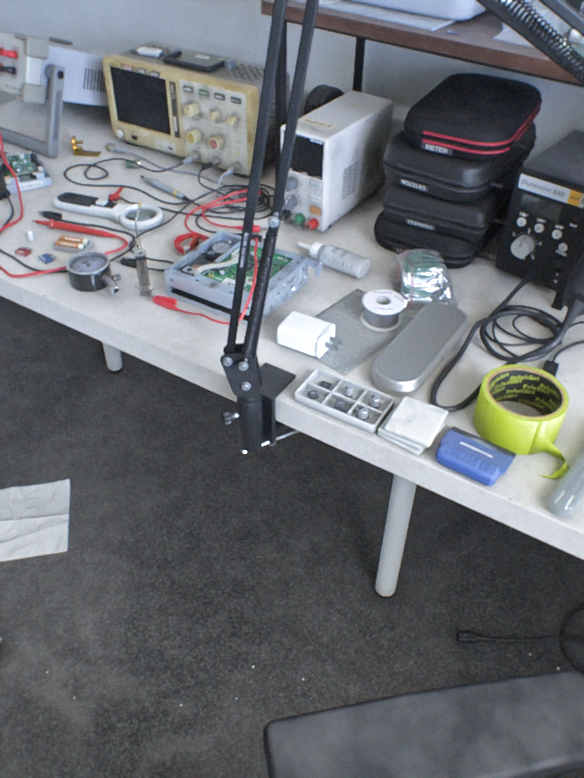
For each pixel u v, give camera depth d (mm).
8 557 1476
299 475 1659
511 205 902
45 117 1365
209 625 1368
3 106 1404
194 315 886
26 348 1999
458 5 826
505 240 934
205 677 1290
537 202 877
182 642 1341
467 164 891
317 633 1359
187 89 1120
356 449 749
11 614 1379
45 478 1640
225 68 1152
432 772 561
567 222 865
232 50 1286
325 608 1399
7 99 1697
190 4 1279
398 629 1368
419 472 716
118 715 1237
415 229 970
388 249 1008
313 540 1521
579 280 747
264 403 773
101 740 1205
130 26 1379
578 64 497
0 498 1593
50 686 1273
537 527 671
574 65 484
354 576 1455
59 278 945
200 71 1139
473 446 714
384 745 576
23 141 1237
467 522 1563
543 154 906
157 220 1045
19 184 1124
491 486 684
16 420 1782
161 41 1359
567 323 738
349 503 1598
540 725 589
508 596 1426
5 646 1329
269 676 1293
